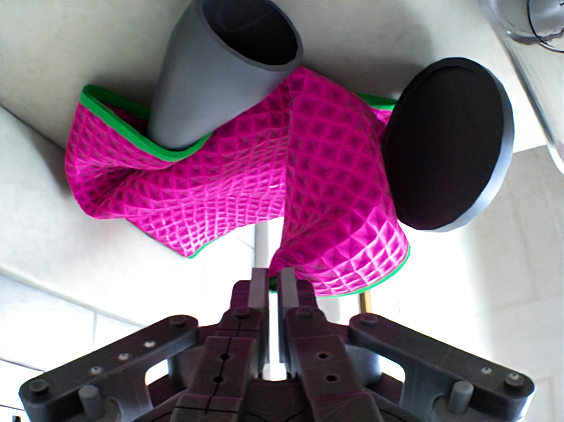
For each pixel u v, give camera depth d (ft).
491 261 3.787
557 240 3.491
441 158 0.529
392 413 0.264
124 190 0.665
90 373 0.288
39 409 0.239
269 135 0.611
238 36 0.511
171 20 0.493
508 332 3.411
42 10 0.440
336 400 0.244
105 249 0.759
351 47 0.551
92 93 0.580
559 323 3.176
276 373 1.246
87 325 0.724
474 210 0.465
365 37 0.535
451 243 4.084
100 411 0.269
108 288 0.740
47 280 0.611
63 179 0.695
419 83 0.594
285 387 0.298
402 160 0.605
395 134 0.631
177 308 0.915
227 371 0.286
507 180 4.030
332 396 0.250
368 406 0.236
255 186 0.759
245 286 0.509
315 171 0.543
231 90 0.425
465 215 0.471
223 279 1.218
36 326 0.612
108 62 0.543
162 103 0.485
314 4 0.486
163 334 0.360
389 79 0.606
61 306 0.679
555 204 3.655
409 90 0.606
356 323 0.389
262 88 0.438
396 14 0.499
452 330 3.706
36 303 0.627
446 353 0.330
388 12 0.496
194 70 0.411
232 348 0.316
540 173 3.847
